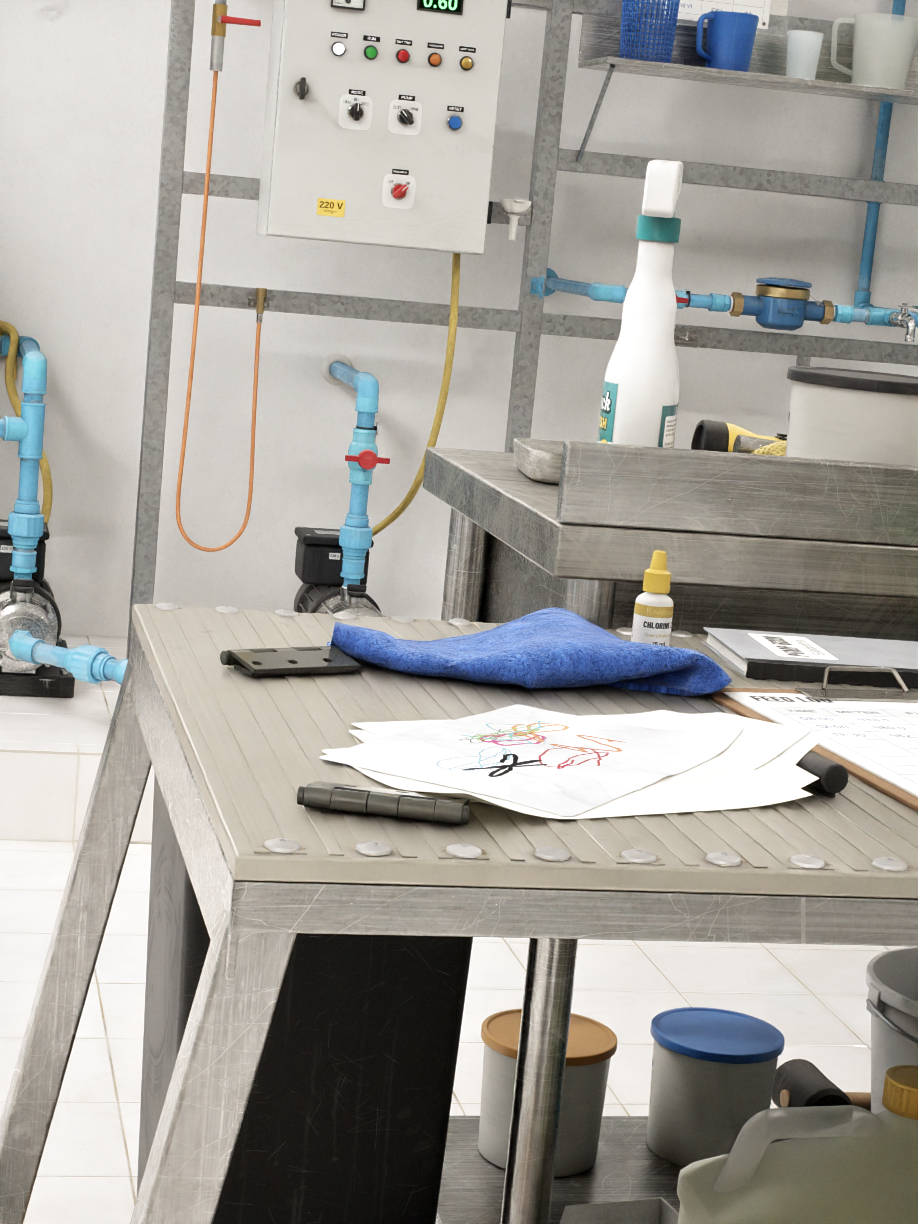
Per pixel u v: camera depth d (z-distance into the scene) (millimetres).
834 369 1843
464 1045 2994
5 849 3673
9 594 4130
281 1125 1734
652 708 1381
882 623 1803
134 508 4668
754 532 1691
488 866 1018
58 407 4598
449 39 4071
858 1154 1560
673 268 4819
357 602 4348
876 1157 1556
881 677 1522
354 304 4288
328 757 1177
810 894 1055
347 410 4725
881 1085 2145
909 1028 2096
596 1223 1951
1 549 4150
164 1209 1021
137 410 4633
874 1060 2159
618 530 1669
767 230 4848
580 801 1131
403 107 4076
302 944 1707
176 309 4612
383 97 4065
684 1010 2243
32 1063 1579
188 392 4175
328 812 1076
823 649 1579
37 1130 1589
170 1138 1016
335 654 1408
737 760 1238
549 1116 1768
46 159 4503
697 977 3361
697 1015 2234
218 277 4618
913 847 1115
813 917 1057
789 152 4826
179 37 4127
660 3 4151
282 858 997
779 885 1051
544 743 1246
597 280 4788
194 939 1688
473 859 1020
